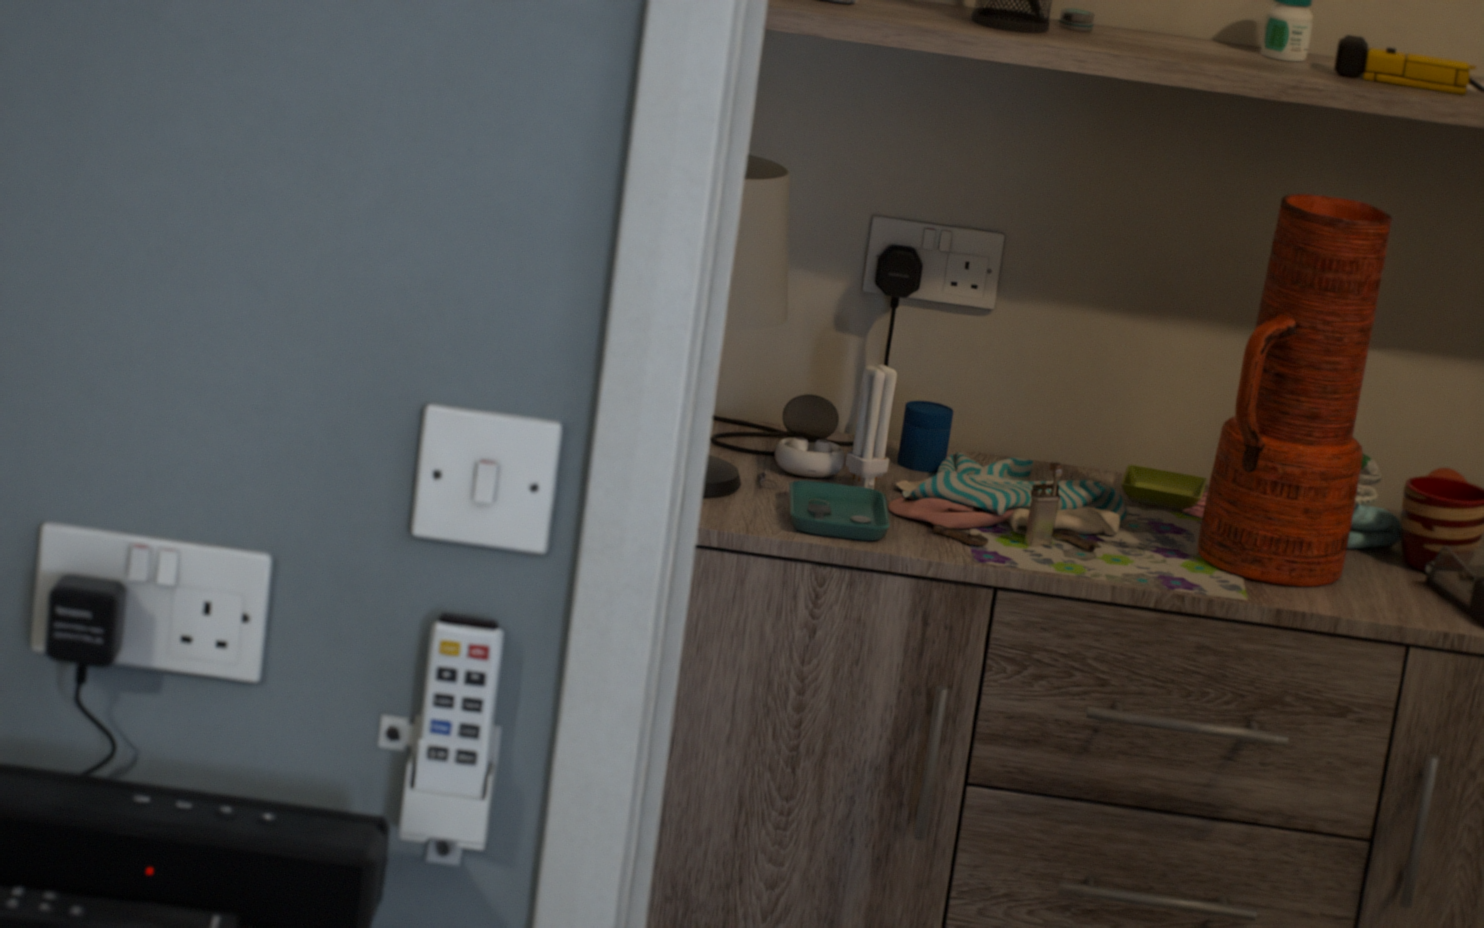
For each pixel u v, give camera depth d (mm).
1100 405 4265
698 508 2465
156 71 2361
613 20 2339
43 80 2366
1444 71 4006
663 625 2450
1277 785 3908
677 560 2475
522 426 2401
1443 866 3922
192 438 2422
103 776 2485
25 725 2478
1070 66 3985
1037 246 4220
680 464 2412
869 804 3934
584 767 2453
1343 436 3921
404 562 2437
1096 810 3924
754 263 3883
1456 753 3890
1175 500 4141
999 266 4220
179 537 2440
